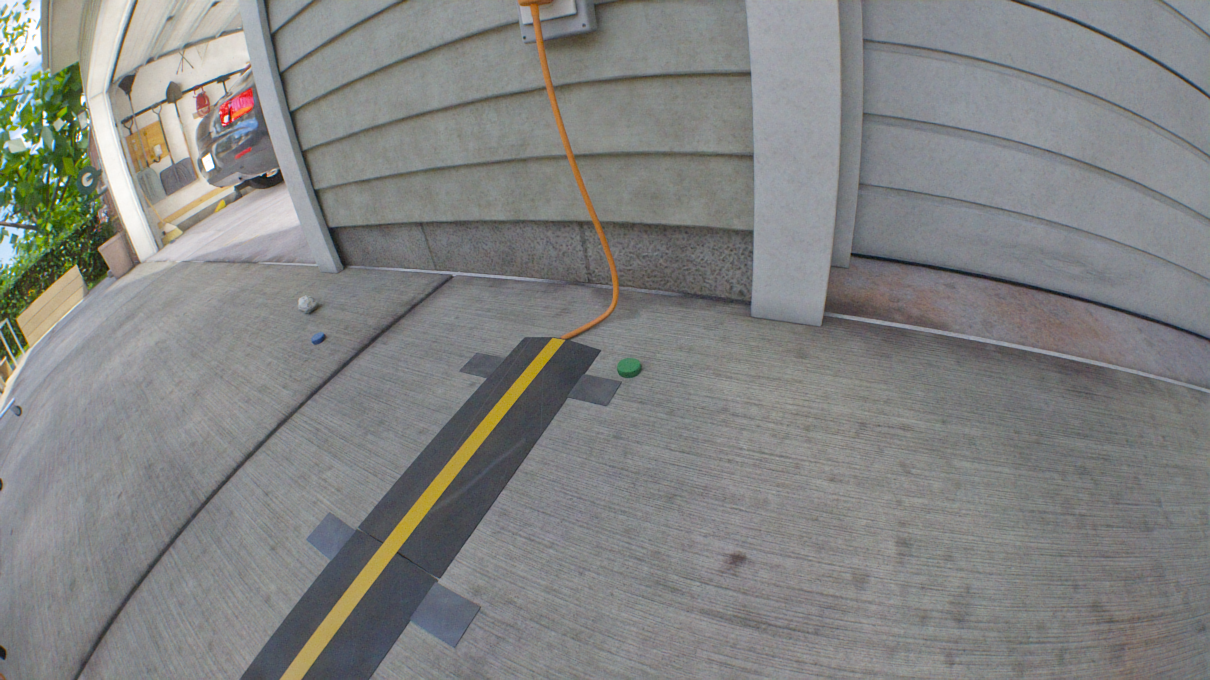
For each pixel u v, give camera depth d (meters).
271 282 1.189
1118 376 0.401
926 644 0.257
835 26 0.381
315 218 1.007
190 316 1.142
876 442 0.443
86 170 2.570
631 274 0.779
